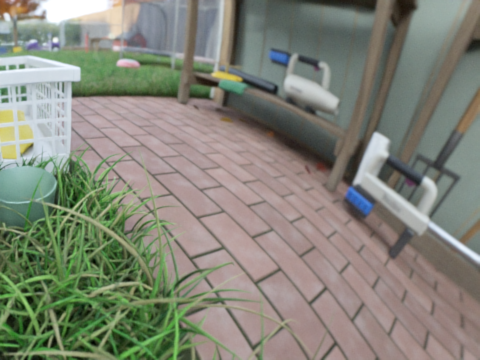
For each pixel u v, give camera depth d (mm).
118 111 1194
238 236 439
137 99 1438
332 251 345
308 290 294
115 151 794
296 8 616
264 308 298
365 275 255
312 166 704
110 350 283
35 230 442
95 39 4721
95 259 394
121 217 456
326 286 285
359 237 346
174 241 450
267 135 985
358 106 342
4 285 306
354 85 468
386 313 163
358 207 383
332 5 399
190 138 890
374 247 298
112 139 880
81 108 1246
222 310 317
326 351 192
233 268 378
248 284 343
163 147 814
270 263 367
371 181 323
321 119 613
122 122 1044
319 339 214
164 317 270
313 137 819
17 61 990
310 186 576
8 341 325
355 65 423
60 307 314
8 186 549
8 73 493
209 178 636
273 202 523
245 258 390
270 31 869
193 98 1585
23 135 796
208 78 1159
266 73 1027
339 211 451
